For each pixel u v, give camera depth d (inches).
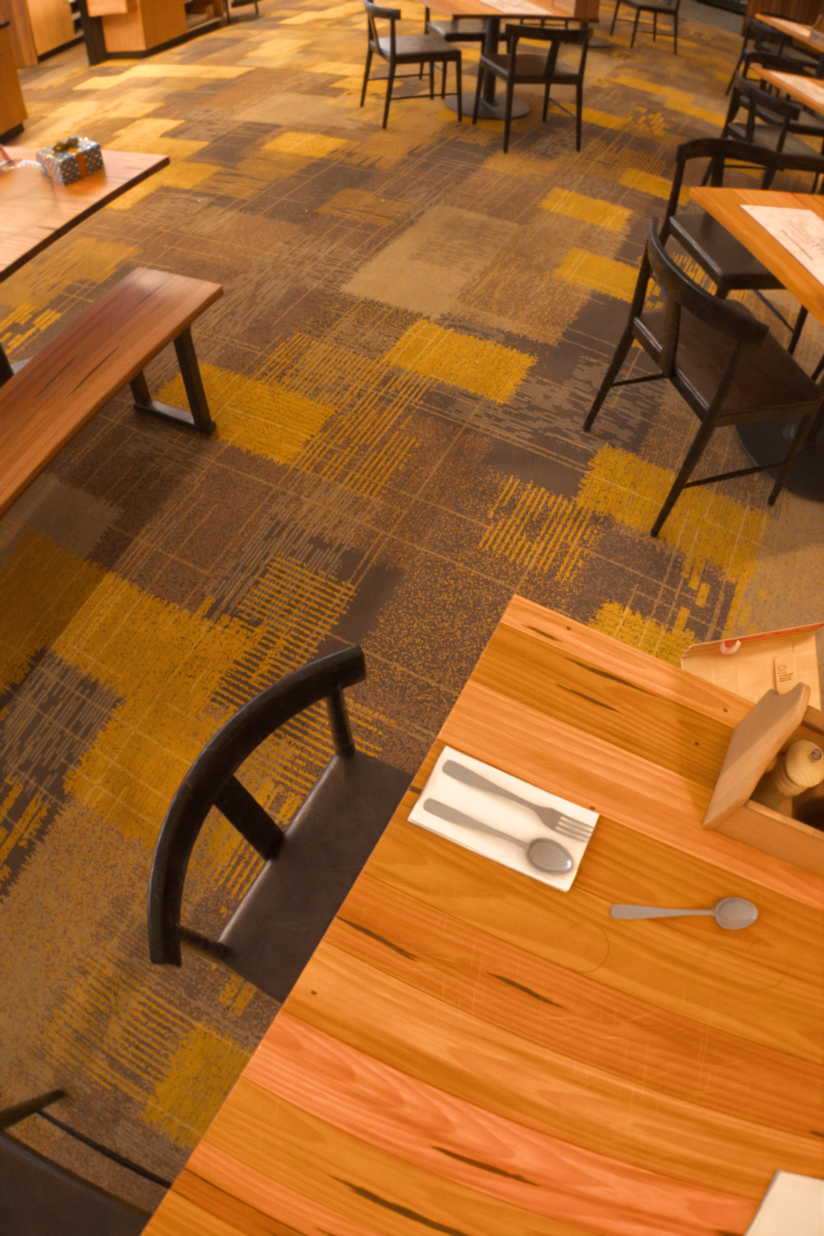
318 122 139.56
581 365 94.51
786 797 31.40
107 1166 46.05
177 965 31.73
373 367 93.15
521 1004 29.79
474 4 117.01
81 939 56.62
